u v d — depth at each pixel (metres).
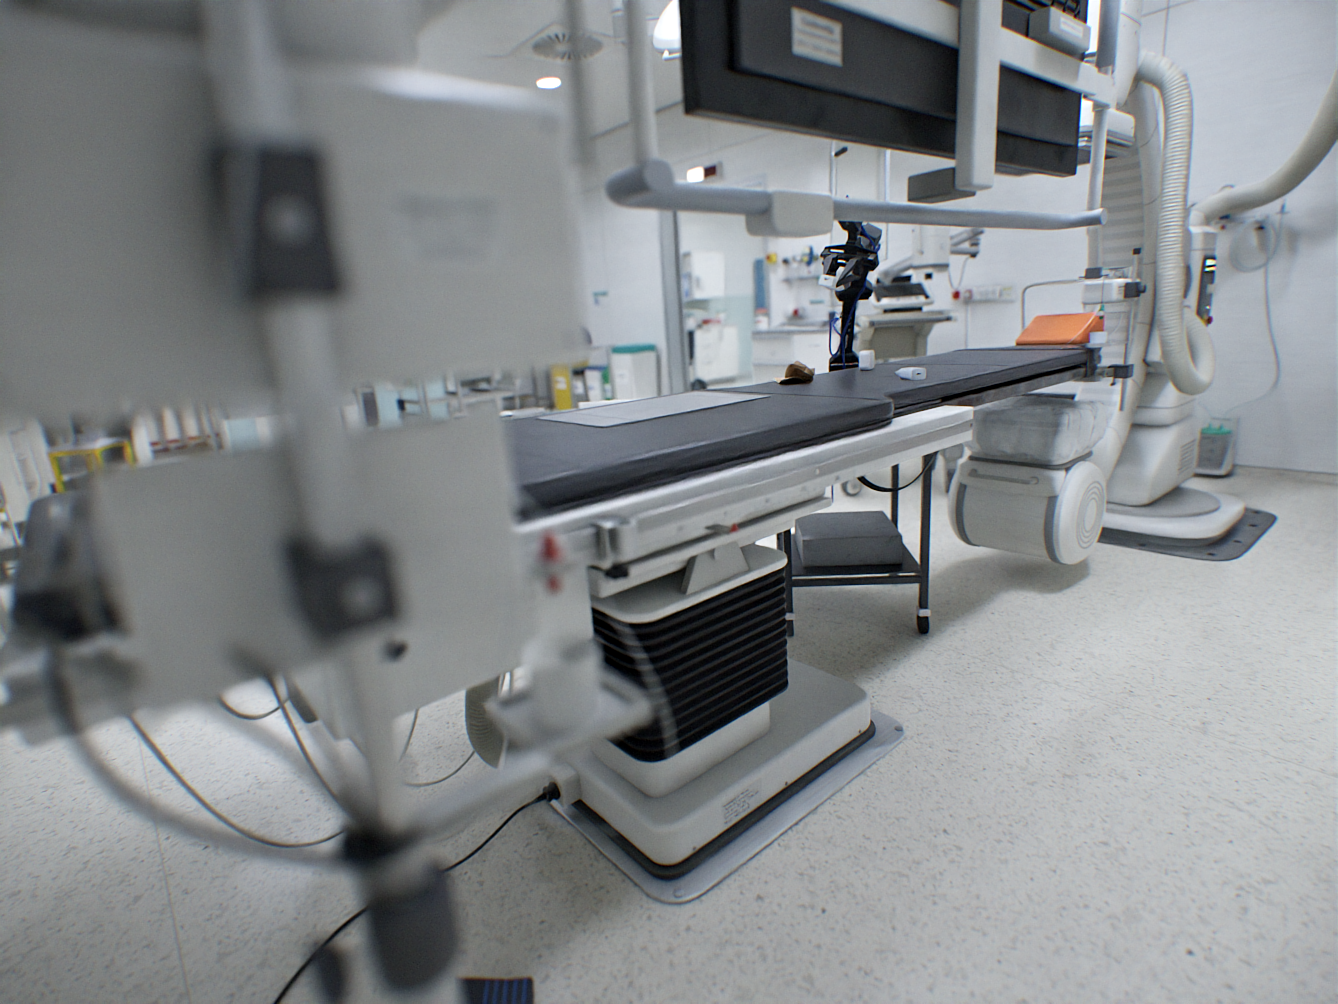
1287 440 3.743
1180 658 2.066
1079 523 2.468
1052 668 2.060
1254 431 3.841
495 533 0.475
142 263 0.325
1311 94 3.401
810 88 1.126
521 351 0.456
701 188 1.091
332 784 0.406
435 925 0.414
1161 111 3.853
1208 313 3.204
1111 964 1.151
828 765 1.660
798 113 1.116
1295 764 1.589
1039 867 1.354
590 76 5.696
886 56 1.210
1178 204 2.509
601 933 1.275
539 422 1.470
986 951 1.189
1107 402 2.997
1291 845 1.365
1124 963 1.152
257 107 0.310
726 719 1.482
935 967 1.167
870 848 1.430
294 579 0.373
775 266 6.102
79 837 1.624
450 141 0.407
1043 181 4.369
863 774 1.655
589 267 8.171
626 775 1.499
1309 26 3.358
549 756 0.516
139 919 1.378
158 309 0.331
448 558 0.455
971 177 1.325
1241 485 3.725
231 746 1.949
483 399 7.912
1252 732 1.710
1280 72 3.467
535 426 1.421
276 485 0.384
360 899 0.413
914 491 4.042
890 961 1.183
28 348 0.304
